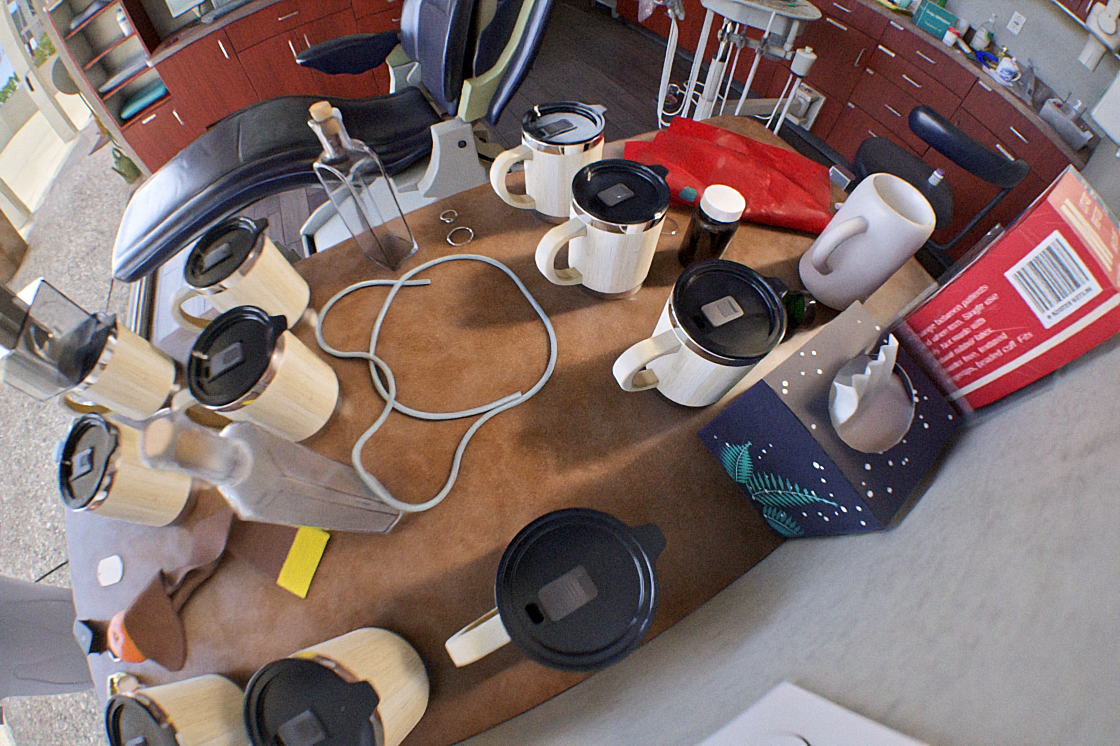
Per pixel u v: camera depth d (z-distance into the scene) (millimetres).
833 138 1780
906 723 68
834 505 210
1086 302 118
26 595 505
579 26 2674
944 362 221
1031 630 59
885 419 229
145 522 242
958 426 233
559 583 187
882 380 226
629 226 295
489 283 397
